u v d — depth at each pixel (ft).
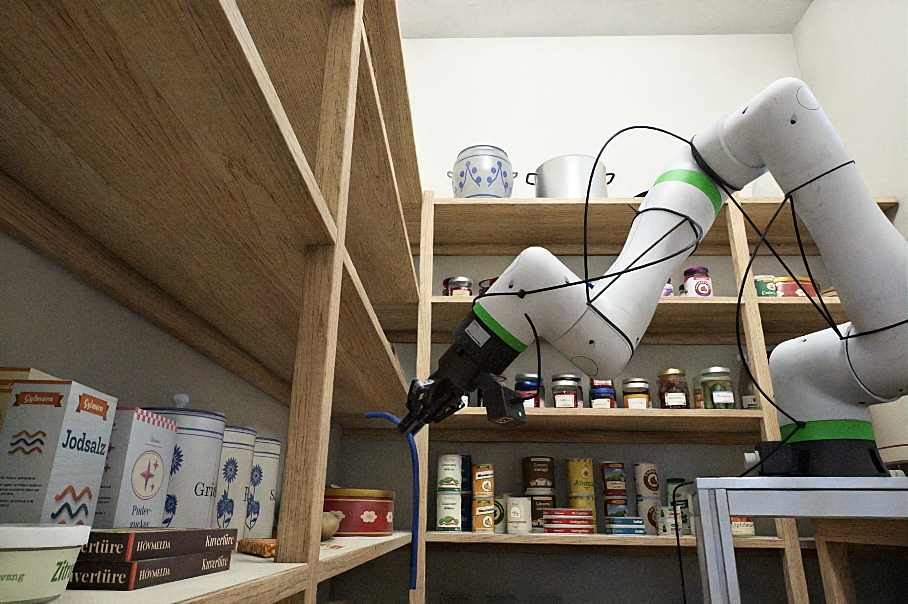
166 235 2.153
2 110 1.493
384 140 3.537
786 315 6.410
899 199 6.426
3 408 1.520
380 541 3.506
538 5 8.180
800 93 2.993
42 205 1.914
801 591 5.164
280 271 2.455
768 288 6.237
